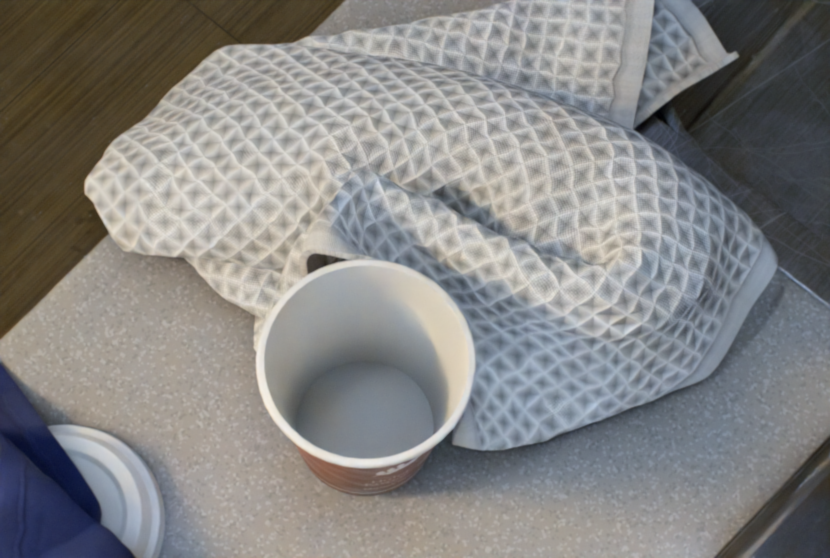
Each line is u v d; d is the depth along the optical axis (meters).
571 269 0.707
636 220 0.718
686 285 0.719
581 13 0.814
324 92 0.765
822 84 1.012
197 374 0.768
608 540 0.748
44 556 0.707
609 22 0.811
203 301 0.780
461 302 0.733
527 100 0.754
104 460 0.740
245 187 0.746
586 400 0.746
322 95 0.763
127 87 1.833
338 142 0.742
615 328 0.714
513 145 0.737
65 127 1.816
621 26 0.810
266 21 1.863
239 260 0.755
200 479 0.752
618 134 0.736
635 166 0.729
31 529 0.707
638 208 0.721
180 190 0.753
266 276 0.763
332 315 0.721
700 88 0.946
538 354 0.739
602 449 0.761
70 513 0.711
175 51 1.848
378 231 0.724
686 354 0.744
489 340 0.741
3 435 0.717
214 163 0.753
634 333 0.717
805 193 0.989
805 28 1.024
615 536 0.748
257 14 1.865
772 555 0.743
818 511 0.750
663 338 0.730
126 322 0.775
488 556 0.744
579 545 0.747
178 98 0.796
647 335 0.723
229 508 0.748
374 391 0.762
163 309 0.778
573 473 0.757
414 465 0.713
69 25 1.855
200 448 0.757
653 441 0.763
